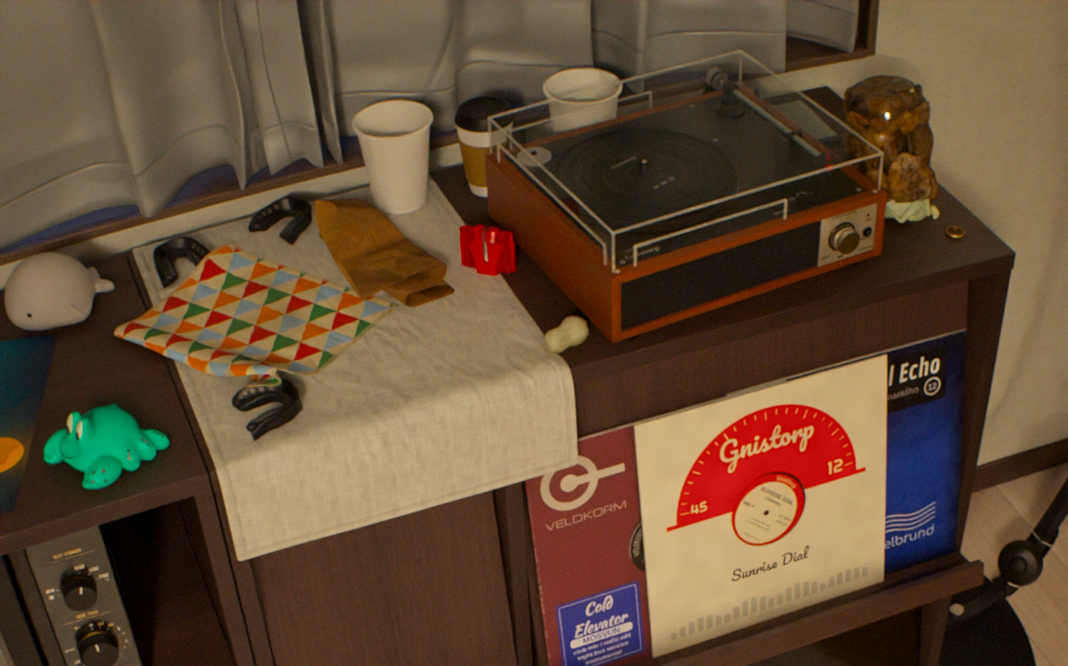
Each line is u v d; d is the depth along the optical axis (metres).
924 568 1.992
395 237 1.746
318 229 1.779
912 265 1.692
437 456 1.586
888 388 1.824
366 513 1.602
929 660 2.195
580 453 1.715
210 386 1.592
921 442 1.888
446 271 1.670
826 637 1.927
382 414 1.544
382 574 1.718
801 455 1.821
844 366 1.777
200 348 1.611
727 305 1.650
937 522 1.971
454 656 1.816
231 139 1.793
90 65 1.665
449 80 1.819
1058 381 2.648
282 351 1.623
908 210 1.724
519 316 1.648
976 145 2.215
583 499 1.750
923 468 1.913
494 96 1.904
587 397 1.688
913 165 1.670
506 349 1.610
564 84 1.806
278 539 1.582
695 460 1.770
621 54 1.911
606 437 1.715
